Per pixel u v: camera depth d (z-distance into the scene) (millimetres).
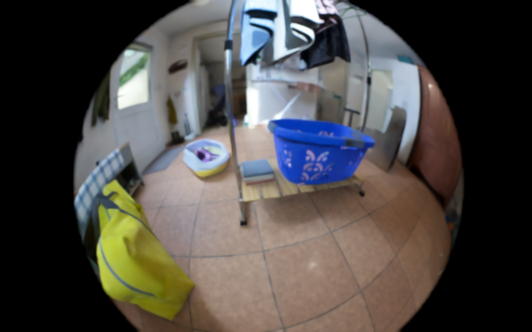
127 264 85
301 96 1957
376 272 291
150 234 291
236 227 539
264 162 641
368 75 356
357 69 1518
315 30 179
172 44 582
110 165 299
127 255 95
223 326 184
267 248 460
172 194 697
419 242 277
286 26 164
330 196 705
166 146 1601
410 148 979
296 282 341
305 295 296
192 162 796
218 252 431
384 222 498
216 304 255
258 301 285
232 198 692
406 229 404
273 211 621
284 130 409
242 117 3632
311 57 360
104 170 235
